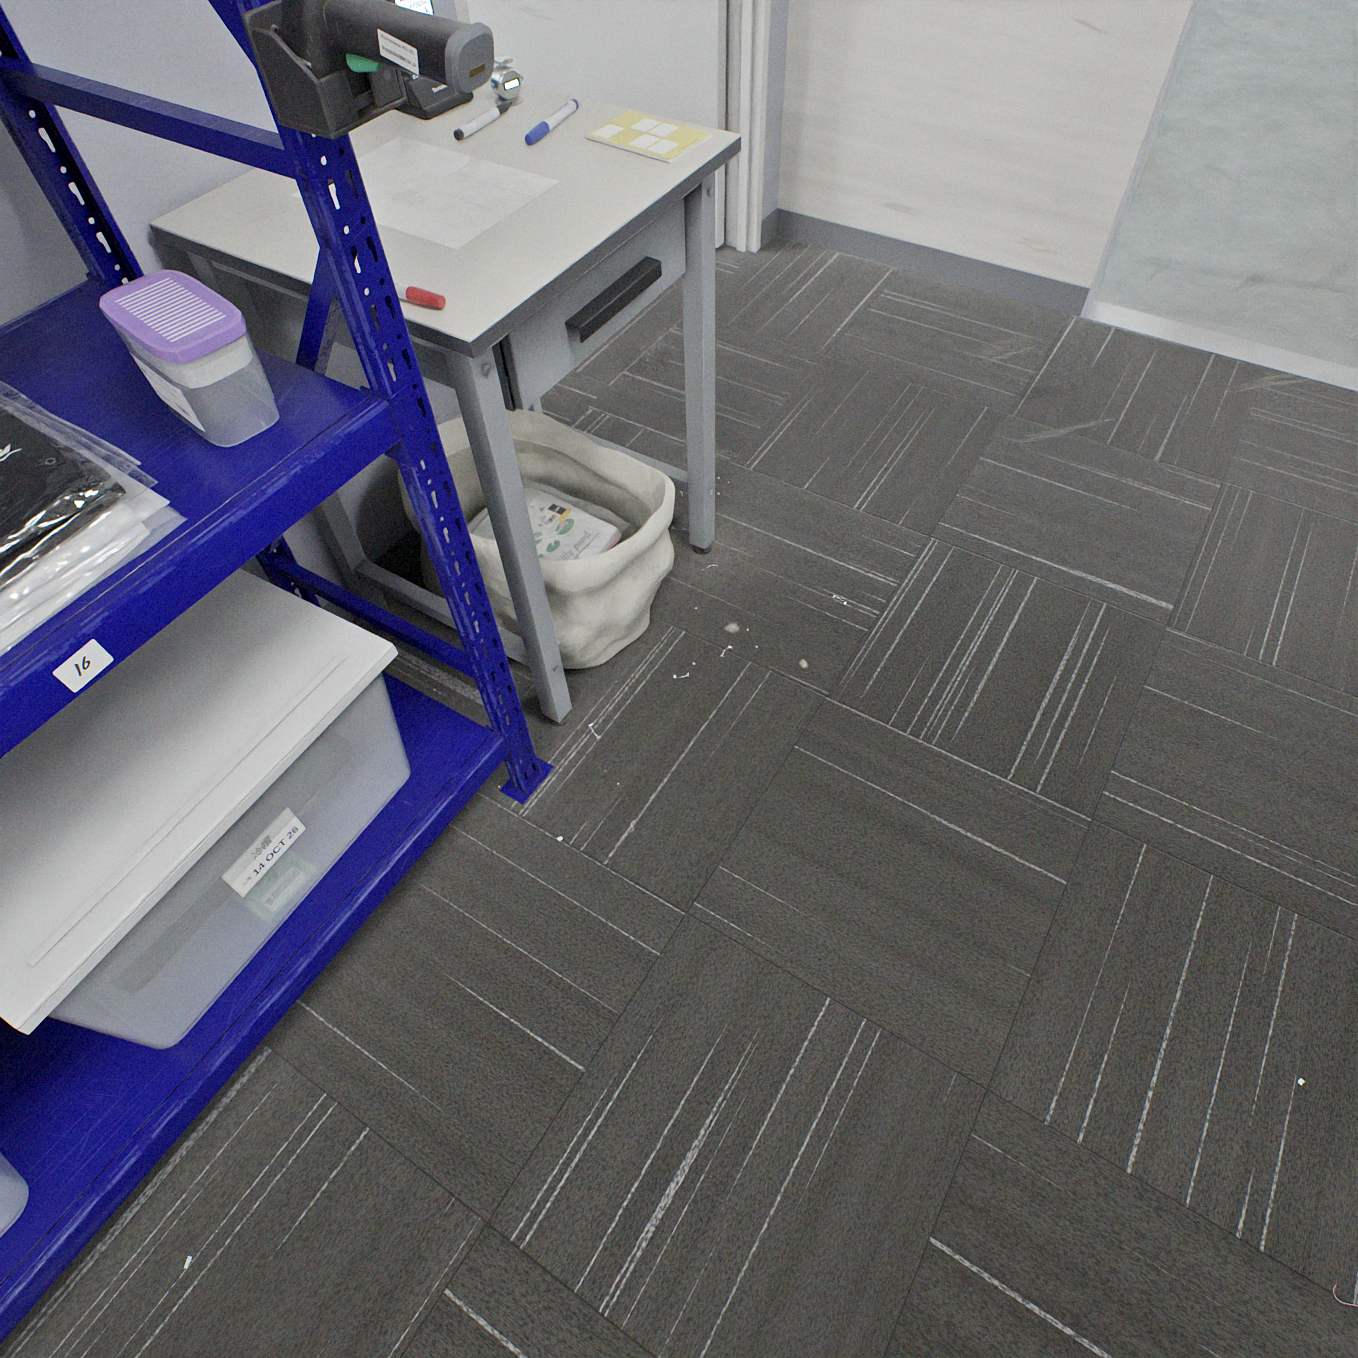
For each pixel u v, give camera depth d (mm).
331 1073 1284
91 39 1031
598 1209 1171
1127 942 1367
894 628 1762
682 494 2022
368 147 1274
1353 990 1314
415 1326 1100
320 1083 1276
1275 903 1398
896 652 1725
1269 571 1827
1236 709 1622
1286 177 2868
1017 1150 1199
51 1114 1089
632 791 1554
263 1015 1160
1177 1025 1291
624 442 2141
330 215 762
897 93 2275
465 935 1404
